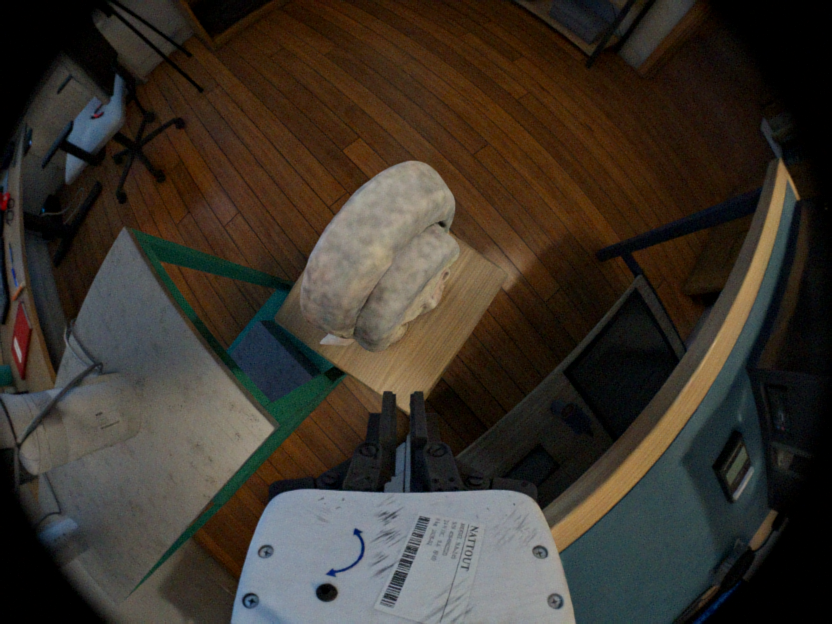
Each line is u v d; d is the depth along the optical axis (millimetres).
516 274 1165
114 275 335
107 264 336
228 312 1170
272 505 89
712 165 1175
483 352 1157
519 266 1165
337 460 1148
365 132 1189
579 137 1181
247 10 1123
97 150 765
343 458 1148
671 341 961
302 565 67
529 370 1153
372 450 129
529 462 950
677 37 768
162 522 322
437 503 94
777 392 204
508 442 957
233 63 1215
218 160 1193
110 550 319
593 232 1167
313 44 1211
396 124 1188
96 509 323
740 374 254
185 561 973
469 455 957
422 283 187
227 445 326
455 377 1155
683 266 1159
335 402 1156
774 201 263
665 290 1156
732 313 260
